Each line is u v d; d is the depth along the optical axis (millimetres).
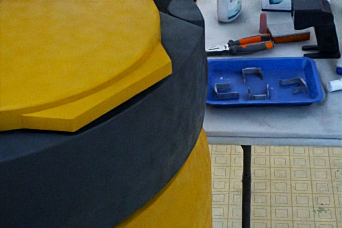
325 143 1947
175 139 1329
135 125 1216
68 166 1156
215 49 2259
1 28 1312
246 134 1957
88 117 1140
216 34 2358
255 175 2990
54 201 1172
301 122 1976
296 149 3112
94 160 1182
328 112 2007
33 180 1135
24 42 1271
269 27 2320
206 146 1628
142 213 1351
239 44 2276
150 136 1257
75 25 1311
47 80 1174
